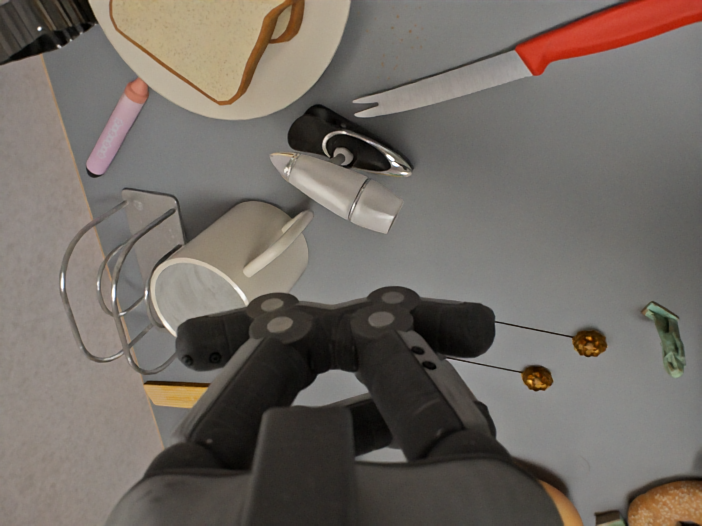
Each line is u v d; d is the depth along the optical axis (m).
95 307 0.562
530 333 0.417
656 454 0.433
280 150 0.411
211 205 0.459
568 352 0.414
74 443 0.561
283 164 0.327
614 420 0.431
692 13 0.278
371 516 0.095
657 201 0.340
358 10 0.343
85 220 0.535
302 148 0.377
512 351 0.431
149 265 0.513
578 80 0.322
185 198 0.464
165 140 0.442
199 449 0.121
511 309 0.412
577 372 0.420
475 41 0.330
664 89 0.310
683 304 0.367
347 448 0.085
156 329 0.556
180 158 0.445
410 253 0.418
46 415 0.523
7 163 0.450
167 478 0.107
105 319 0.578
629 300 0.378
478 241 0.394
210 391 0.137
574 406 0.437
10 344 0.476
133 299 0.551
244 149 0.421
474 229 0.390
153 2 0.352
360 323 0.158
